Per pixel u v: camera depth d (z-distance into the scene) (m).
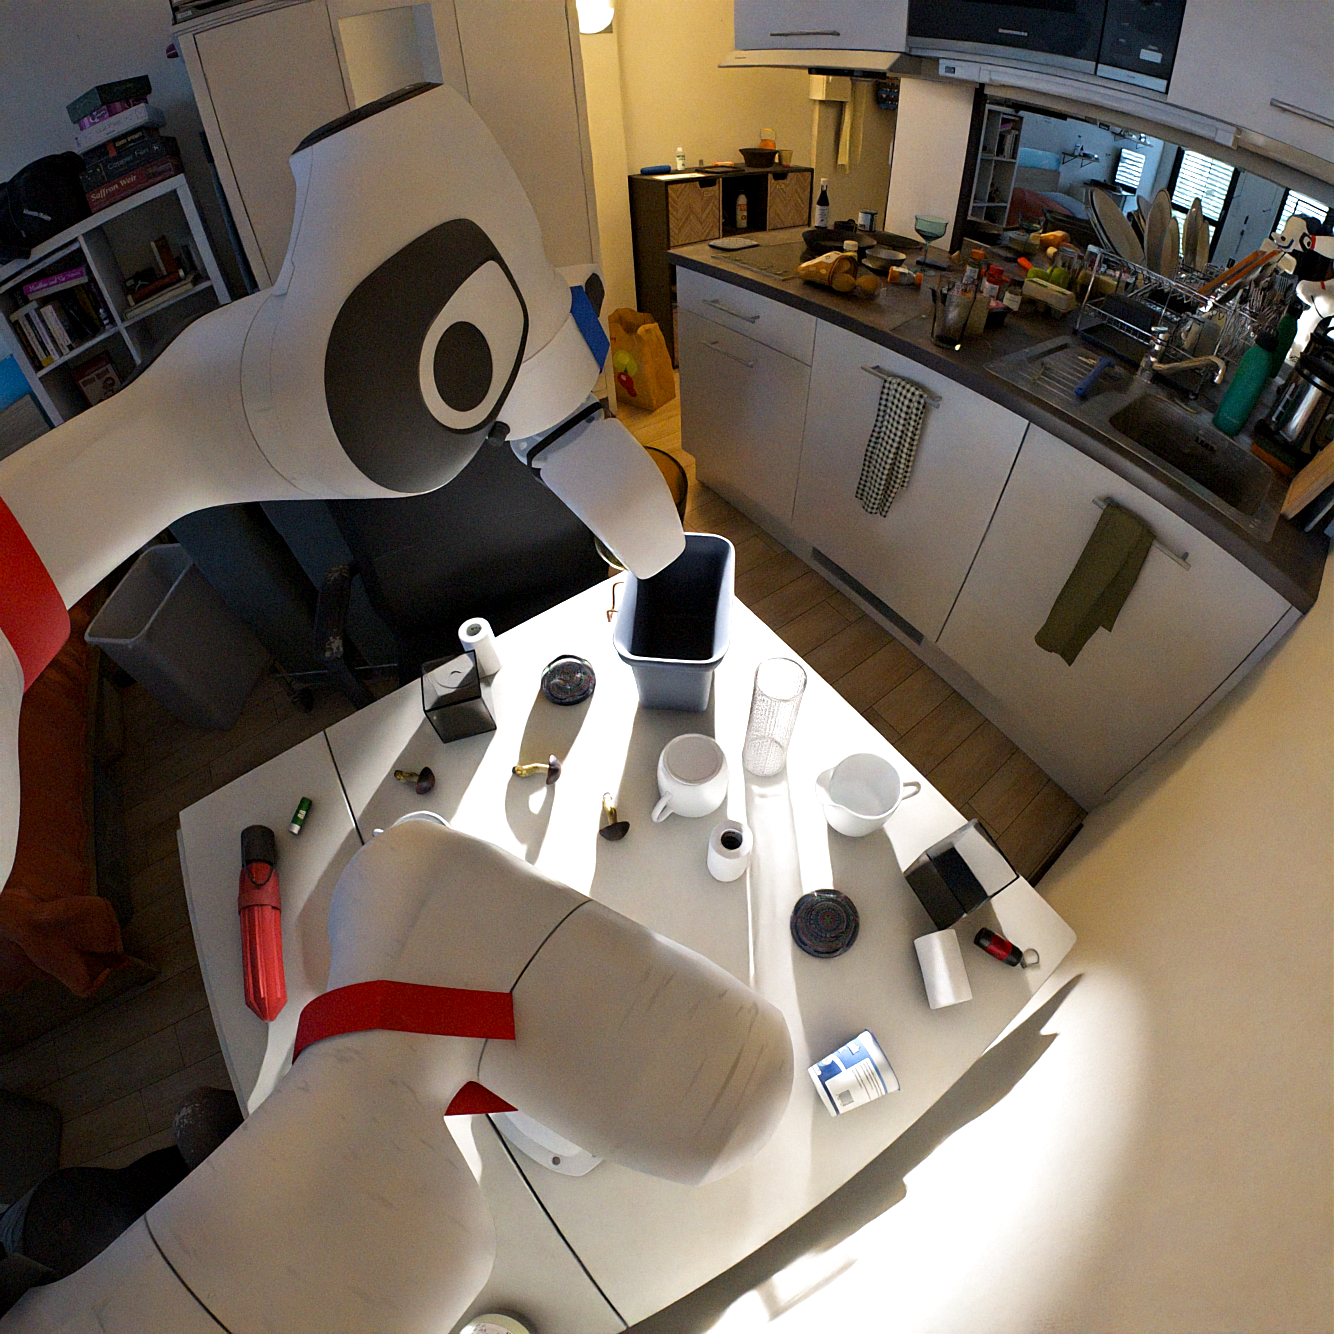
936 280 1.423
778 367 1.531
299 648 1.474
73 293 1.309
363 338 0.162
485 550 1.114
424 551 1.074
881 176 3.131
